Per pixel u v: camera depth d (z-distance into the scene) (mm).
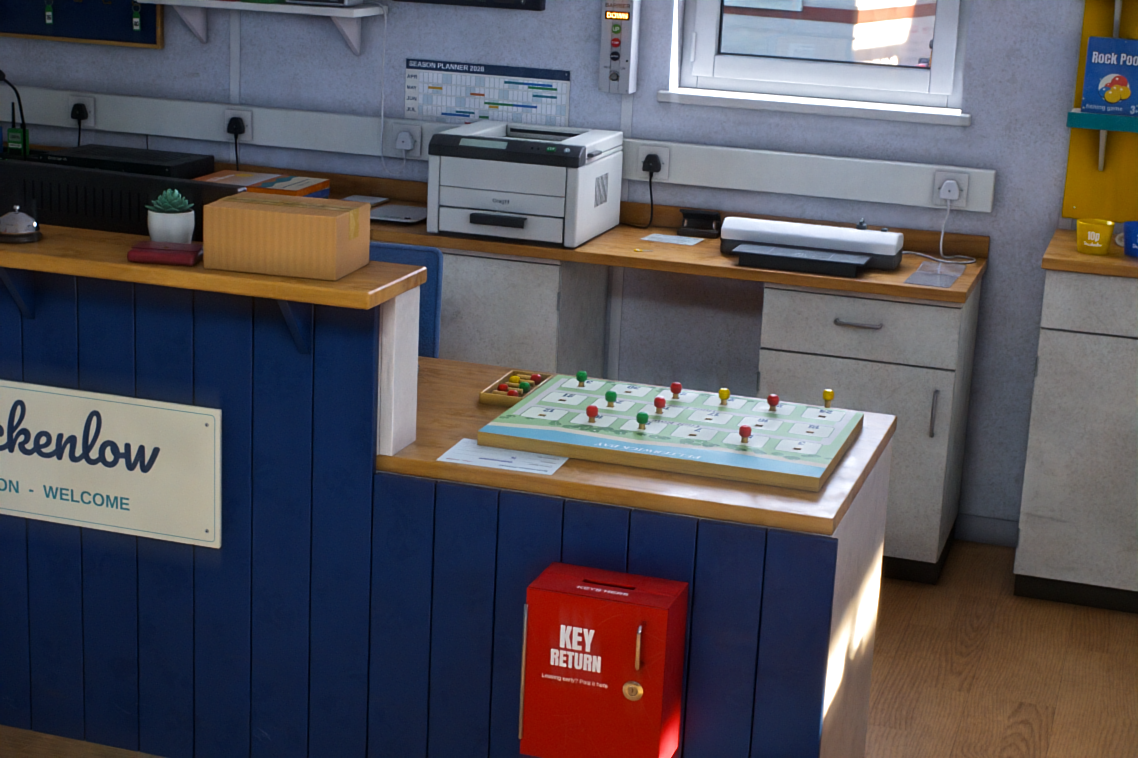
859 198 5201
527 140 5057
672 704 3217
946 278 4873
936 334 4794
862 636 3675
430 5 5511
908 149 5181
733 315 5436
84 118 5852
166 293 3414
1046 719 4212
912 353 4823
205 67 5776
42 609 3649
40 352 3523
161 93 5841
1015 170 5106
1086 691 4373
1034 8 5000
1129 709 4285
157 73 5830
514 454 3411
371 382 3327
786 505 3201
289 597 3474
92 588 3603
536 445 3421
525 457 3397
